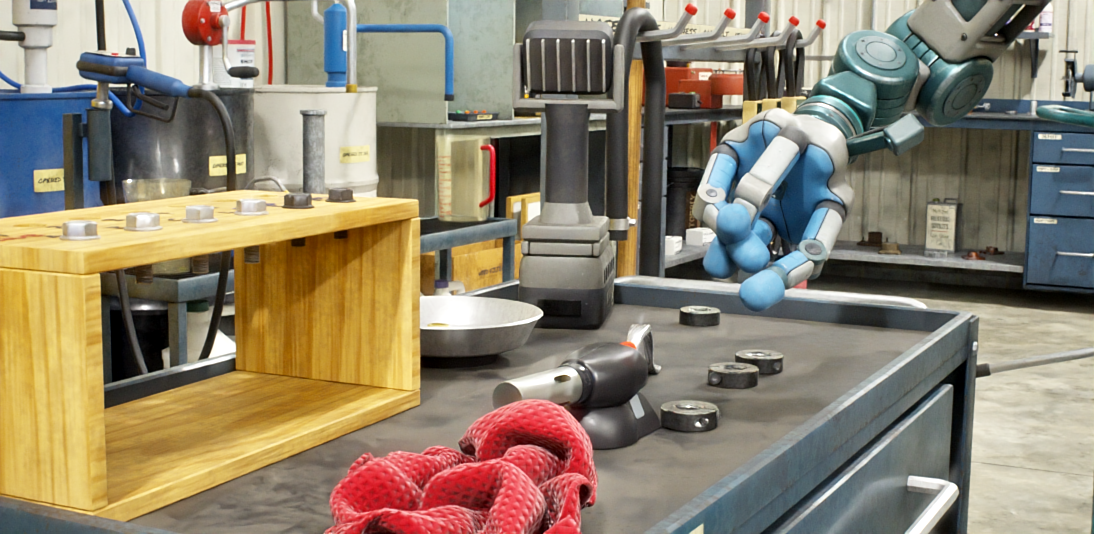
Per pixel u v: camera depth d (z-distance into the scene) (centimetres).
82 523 69.4
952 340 125.3
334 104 442.5
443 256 473.4
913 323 136.0
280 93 435.1
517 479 69.4
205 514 77.4
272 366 106.7
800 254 104.3
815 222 107.1
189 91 292.4
